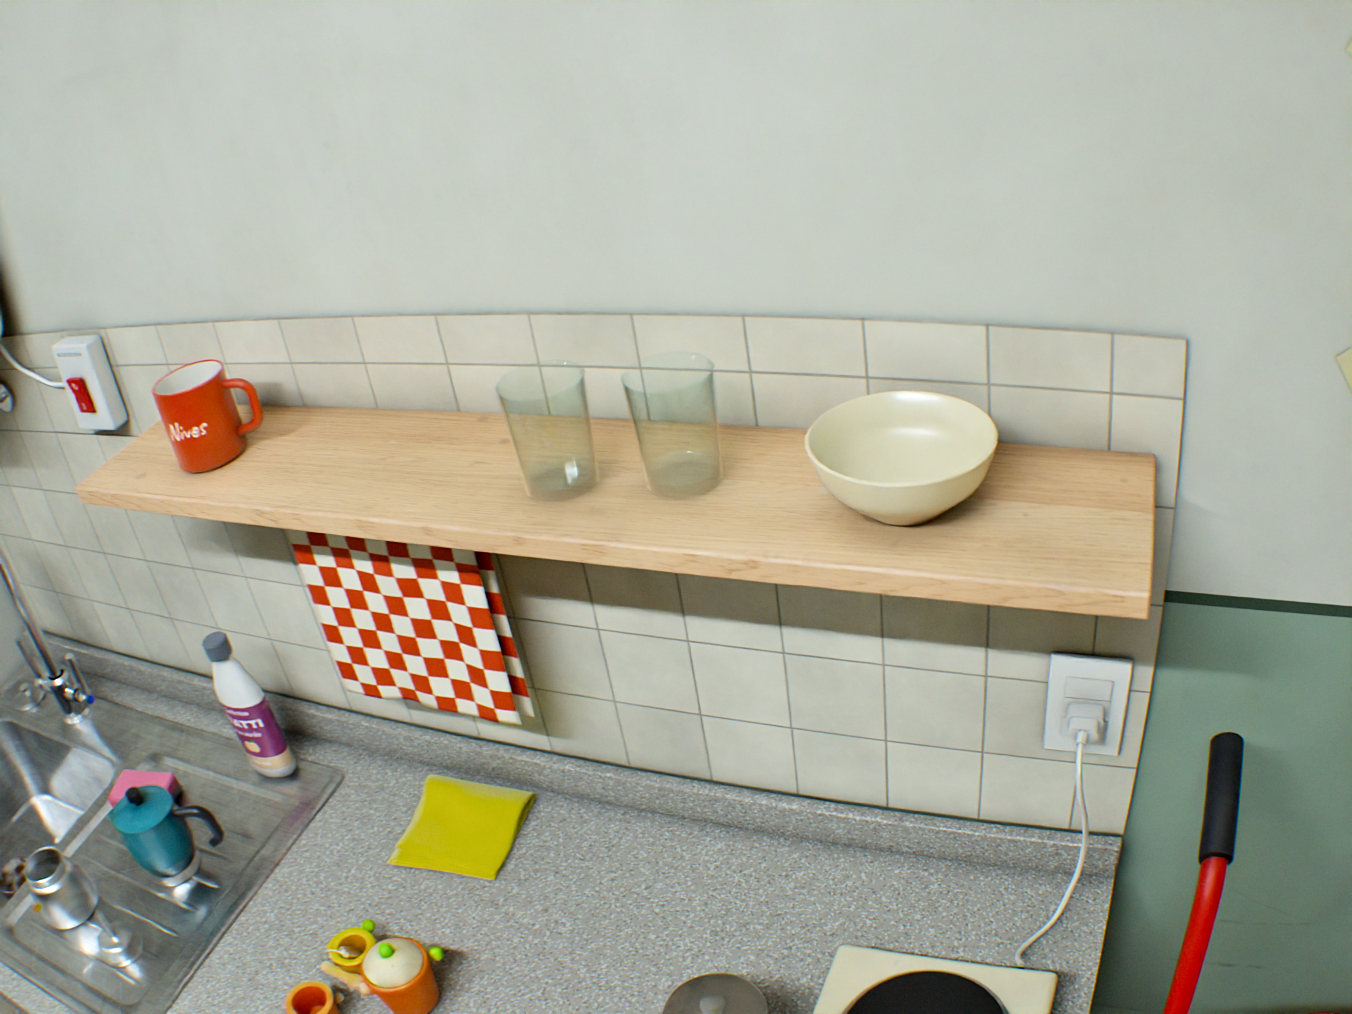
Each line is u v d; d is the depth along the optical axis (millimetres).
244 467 1073
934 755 1111
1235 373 786
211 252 1117
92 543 1506
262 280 1111
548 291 991
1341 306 716
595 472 952
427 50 898
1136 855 1091
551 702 1284
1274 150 679
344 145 983
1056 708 1011
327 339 1112
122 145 1082
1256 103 666
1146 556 738
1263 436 802
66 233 1190
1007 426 888
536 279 989
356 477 1014
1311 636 874
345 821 1347
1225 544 867
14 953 1172
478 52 883
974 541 787
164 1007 1100
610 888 1205
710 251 911
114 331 1237
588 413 1041
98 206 1145
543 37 856
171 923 1224
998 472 858
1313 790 956
